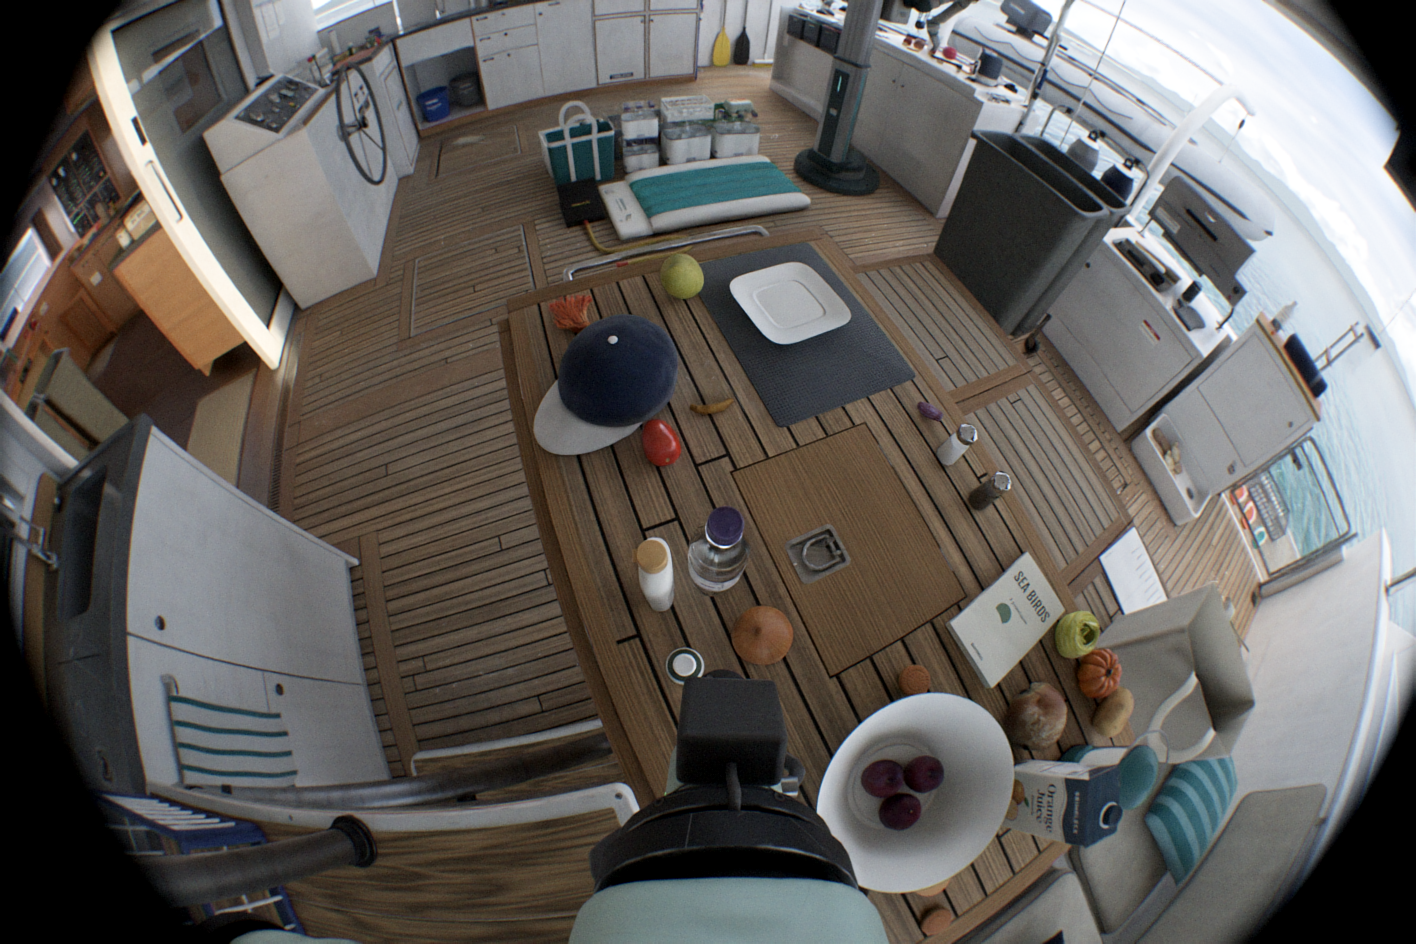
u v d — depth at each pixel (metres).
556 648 1.153
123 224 0.688
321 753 0.620
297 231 1.430
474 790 0.533
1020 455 1.078
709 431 0.700
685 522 0.623
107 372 1.382
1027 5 2.346
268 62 1.171
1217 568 1.353
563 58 2.748
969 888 0.353
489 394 1.564
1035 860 0.363
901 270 1.419
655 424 0.644
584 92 3.100
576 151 2.094
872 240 2.217
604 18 2.581
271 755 0.435
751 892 0.062
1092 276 1.619
